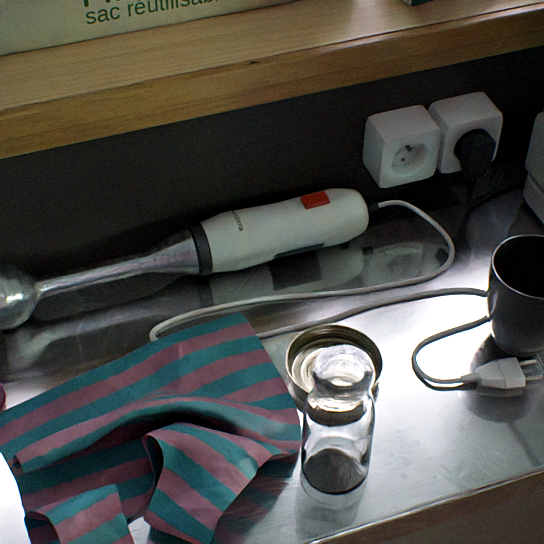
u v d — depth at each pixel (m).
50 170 0.984
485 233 1.119
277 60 0.972
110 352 1.001
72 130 0.944
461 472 0.910
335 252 1.097
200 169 1.047
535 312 0.930
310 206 1.054
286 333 1.019
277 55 0.980
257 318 1.032
